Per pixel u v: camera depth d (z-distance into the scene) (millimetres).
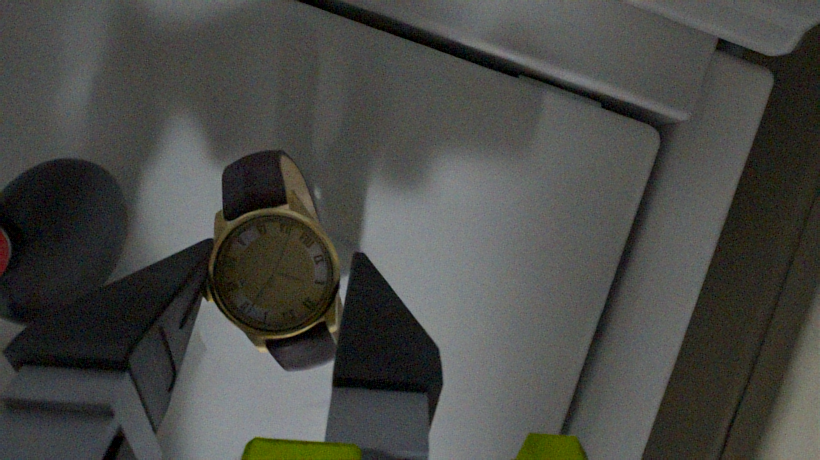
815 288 222
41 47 195
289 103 200
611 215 208
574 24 205
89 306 118
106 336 109
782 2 185
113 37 196
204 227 201
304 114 201
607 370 213
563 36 205
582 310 210
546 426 211
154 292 127
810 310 222
